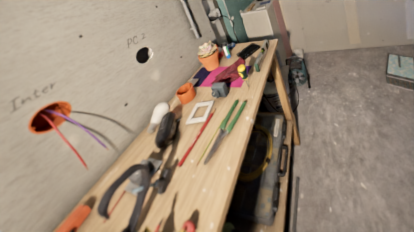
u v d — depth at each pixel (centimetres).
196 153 46.9
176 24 82.7
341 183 91.3
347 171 95.4
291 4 195.8
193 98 68.8
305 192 91.8
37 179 38.2
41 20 42.9
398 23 173.0
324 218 81.3
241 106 56.7
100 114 50.3
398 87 135.6
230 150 45.2
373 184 87.8
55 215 39.6
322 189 91.1
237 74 74.0
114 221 37.2
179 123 58.5
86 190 44.9
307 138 117.5
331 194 88.4
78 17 49.6
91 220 38.6
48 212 38.8
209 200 36.3
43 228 37.8
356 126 116.4
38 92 40.5
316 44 204.9
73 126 44.8
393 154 97.1
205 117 57.0
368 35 185.0
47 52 42.9
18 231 35.0
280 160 86.3
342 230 76.6
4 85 36.5
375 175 90.8
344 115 125.8
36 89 40.3
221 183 38.7
